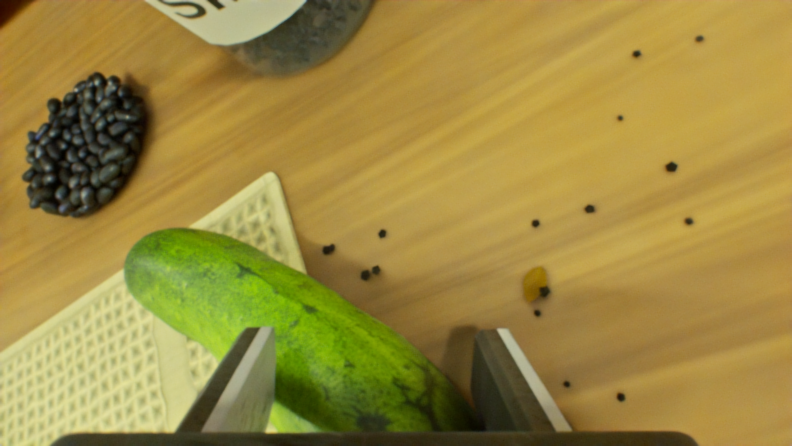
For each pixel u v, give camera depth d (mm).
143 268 185
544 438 72
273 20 199
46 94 343
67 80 335
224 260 172
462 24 205
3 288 299
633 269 151
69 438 69
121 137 271
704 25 162
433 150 194
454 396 131
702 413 134
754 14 156
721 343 137
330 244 203
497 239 173
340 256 199
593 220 160
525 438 72
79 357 245
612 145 164
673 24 167
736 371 133
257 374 117
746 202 143
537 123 178
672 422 136
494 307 167
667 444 72
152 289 181
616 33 175
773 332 132
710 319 139
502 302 166
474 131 188
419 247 185
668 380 140
